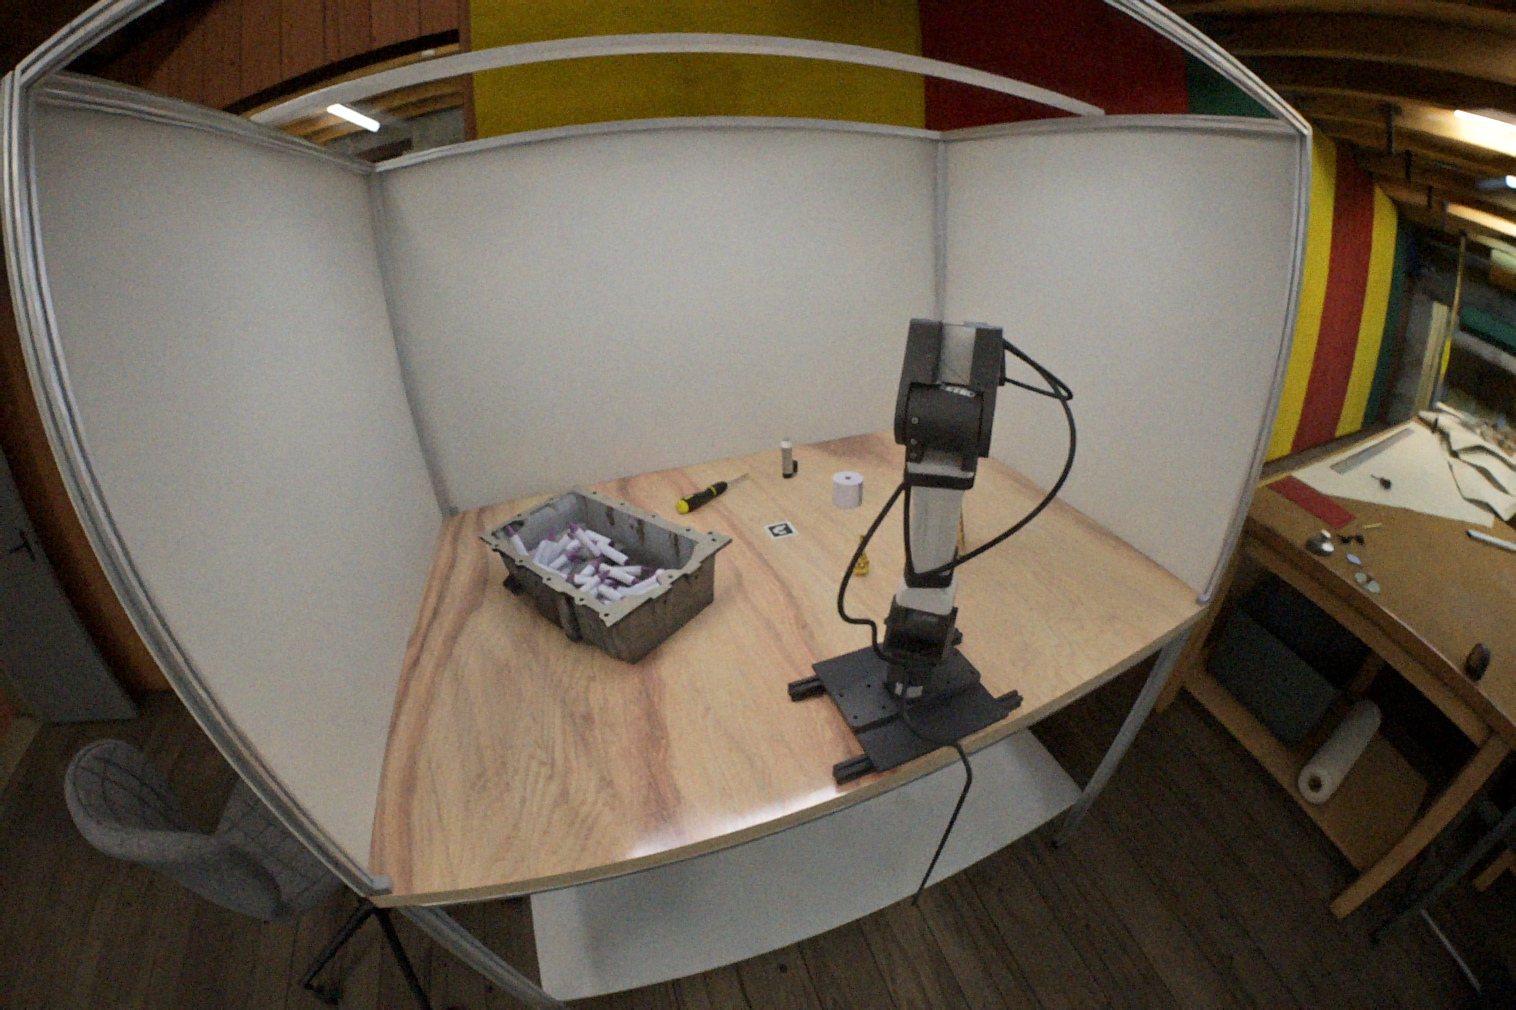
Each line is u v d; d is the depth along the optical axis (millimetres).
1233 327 651
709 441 1396
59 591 1155
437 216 956
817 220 1220
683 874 1084
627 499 1265
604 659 810
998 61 1449
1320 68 1242
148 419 286
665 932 957
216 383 394
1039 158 939
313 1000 796
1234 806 1143
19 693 1189
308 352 617
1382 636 737
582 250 1094
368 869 475
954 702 661
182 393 336
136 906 786
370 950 978
